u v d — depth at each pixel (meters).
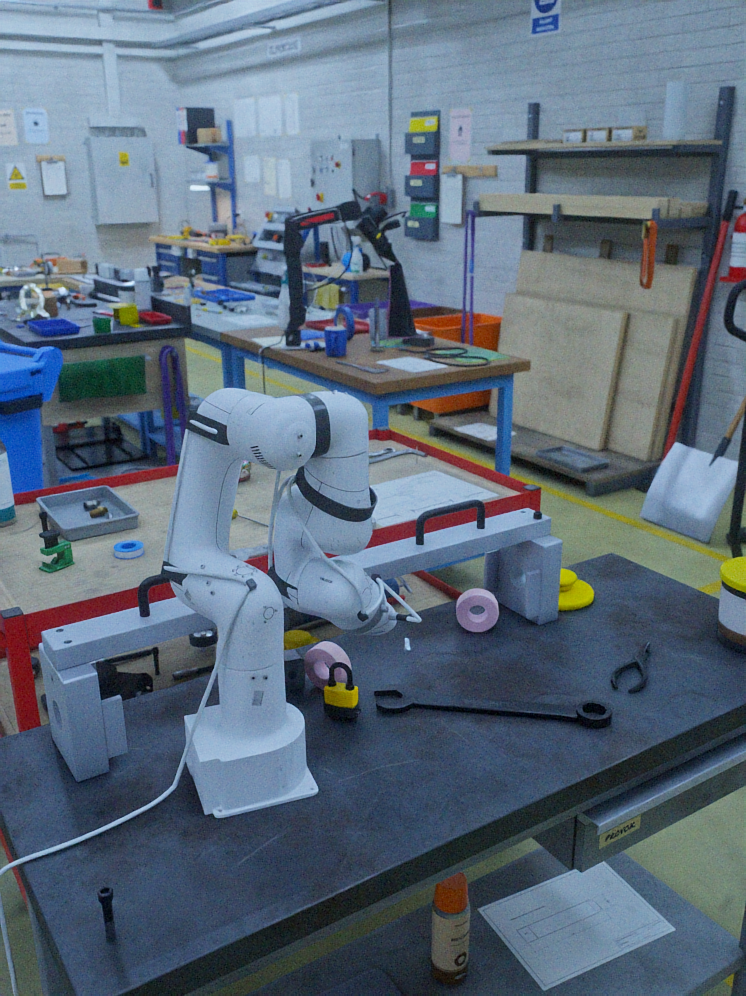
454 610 1.620
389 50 6.378
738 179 4.356
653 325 4.688
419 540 1.437
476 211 5.297
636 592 1.681
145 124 9.359
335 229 7.432
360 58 6.699
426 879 1.112
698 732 1.290
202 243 8.103
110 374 3.727
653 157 4.734
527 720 1.298
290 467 1.053
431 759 1.215
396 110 6.460
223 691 1.113
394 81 6.416
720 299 4.563
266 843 1.067
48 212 9.103
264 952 0.960
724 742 1.395
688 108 4.507
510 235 5.735
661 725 1.284
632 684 1.385
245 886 1.003
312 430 1.056
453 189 6.044
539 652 1.478
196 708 1.334
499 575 1.629
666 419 4.755
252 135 8.299
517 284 5.584
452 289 6.320
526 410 5.397
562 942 1.694
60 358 2.625
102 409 3.839
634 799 1.284
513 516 1.554
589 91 4.999
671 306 4.665
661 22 4.542
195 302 4.673
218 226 8.683
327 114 7.206
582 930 1.720
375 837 1.075
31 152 8.870
